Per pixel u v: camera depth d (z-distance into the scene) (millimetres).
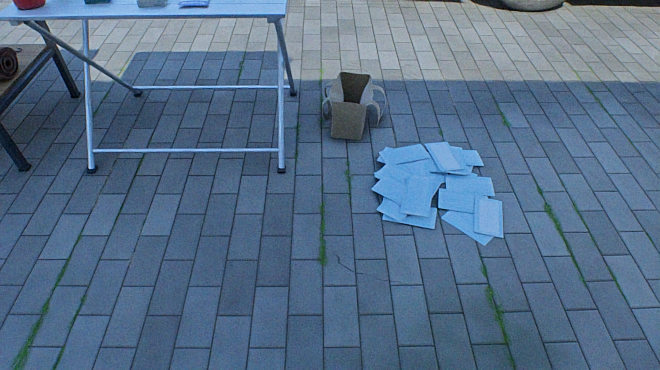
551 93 2161
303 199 1627
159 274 1384
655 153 1837
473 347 1220
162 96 2104
